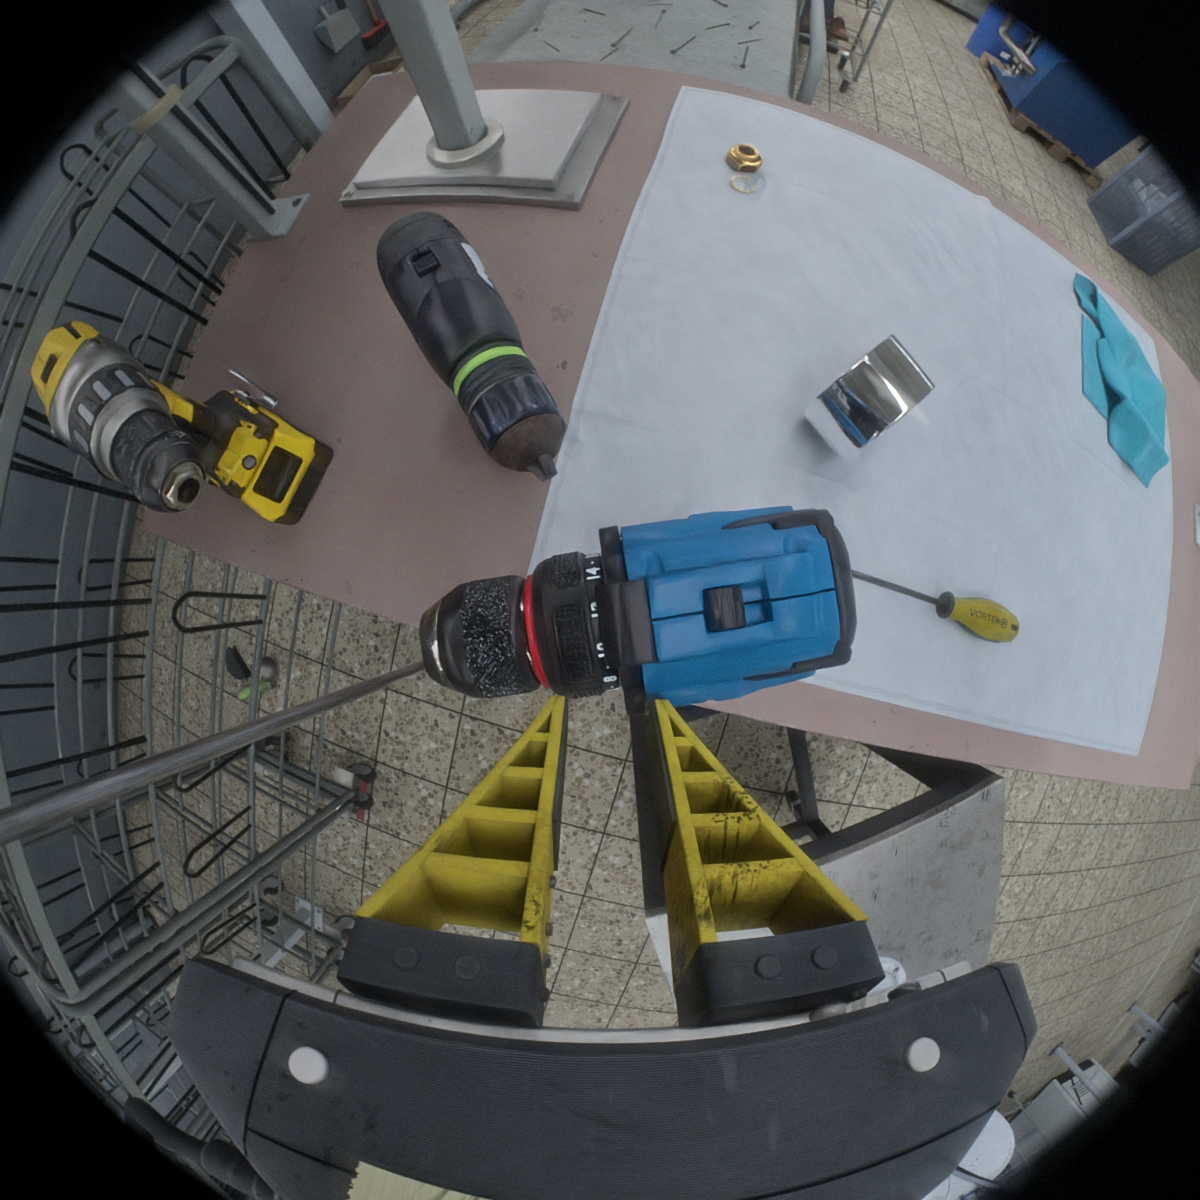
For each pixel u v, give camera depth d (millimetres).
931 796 419
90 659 1226
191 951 1406
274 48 289
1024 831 1274
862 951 58
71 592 1093
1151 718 362
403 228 208
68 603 330
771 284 376
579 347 383
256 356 394
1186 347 1173
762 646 139
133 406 156
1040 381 365
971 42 1078
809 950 60
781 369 376
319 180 390
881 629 376
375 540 391
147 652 484
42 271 514
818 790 1302
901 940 382
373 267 388
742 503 380
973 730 375
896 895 382
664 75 374
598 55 406
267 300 393
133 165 186
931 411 371
